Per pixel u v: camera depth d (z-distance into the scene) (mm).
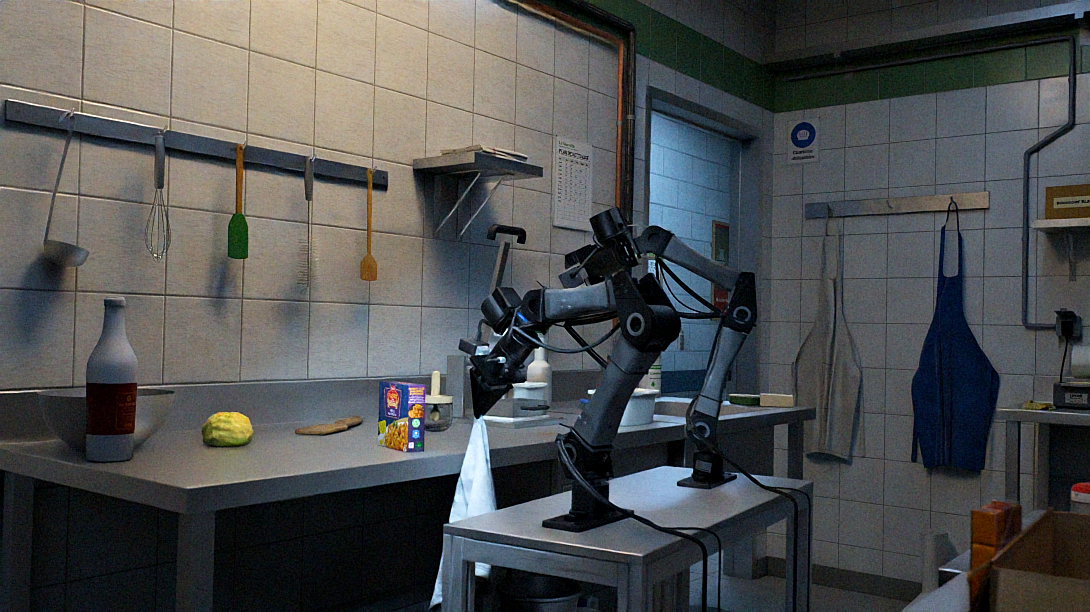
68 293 2004
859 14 4407
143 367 2134
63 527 1999
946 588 1106
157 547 2162
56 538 1988
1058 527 986
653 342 1554
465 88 2944
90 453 1655
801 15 4579
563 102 3332
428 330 2825
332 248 2545
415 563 2789
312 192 2425
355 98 2604
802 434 3240
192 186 2225
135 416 1773
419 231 2794
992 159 4040
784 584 4430
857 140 4395
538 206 3227
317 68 2504
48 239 1972
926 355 4125
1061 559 983
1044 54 3929
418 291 2792
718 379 2090
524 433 2252
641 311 1539
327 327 2533
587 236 3448
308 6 2480
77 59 2016
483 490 1818
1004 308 3994
